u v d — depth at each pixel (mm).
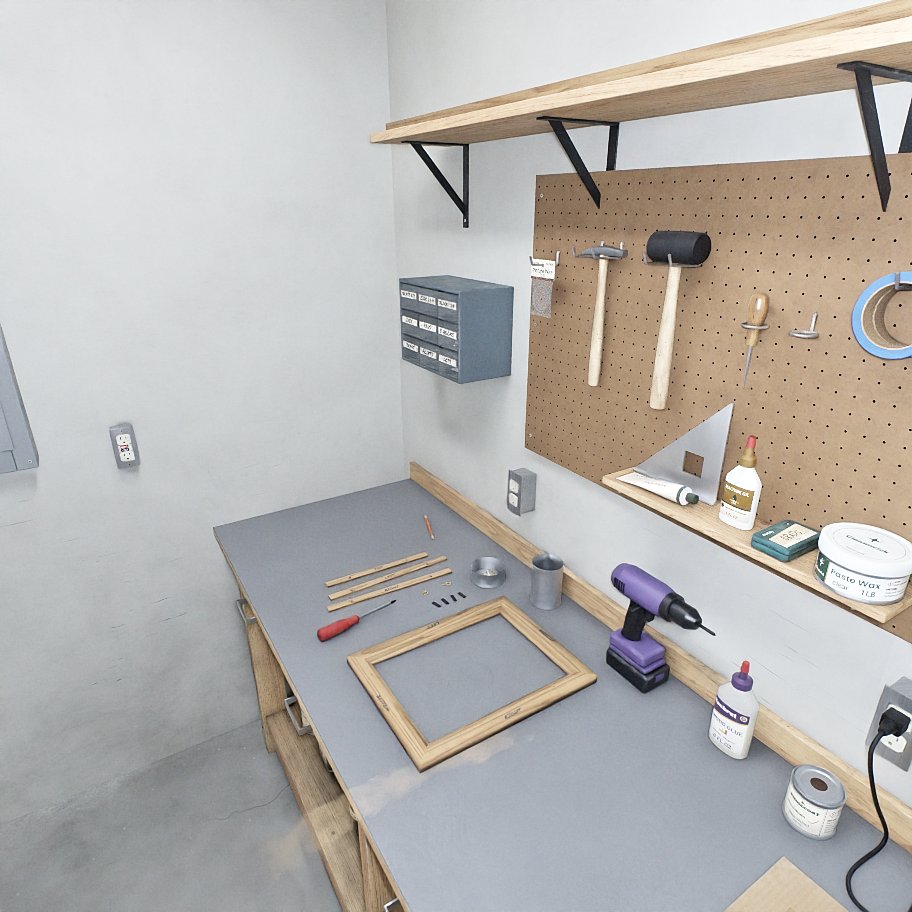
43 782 1916
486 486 1777
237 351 1797
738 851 905
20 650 1752
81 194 1483
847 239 812
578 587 1449
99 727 1954
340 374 1993
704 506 1041
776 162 869
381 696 1166
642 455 1202
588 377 1248
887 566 760
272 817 1909
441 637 1347
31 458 1536
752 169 900
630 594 1173
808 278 865
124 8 1412
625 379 1199
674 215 1028
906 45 572
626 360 1186
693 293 1028
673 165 1038
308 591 1515
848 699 969
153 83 1486
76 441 1652
